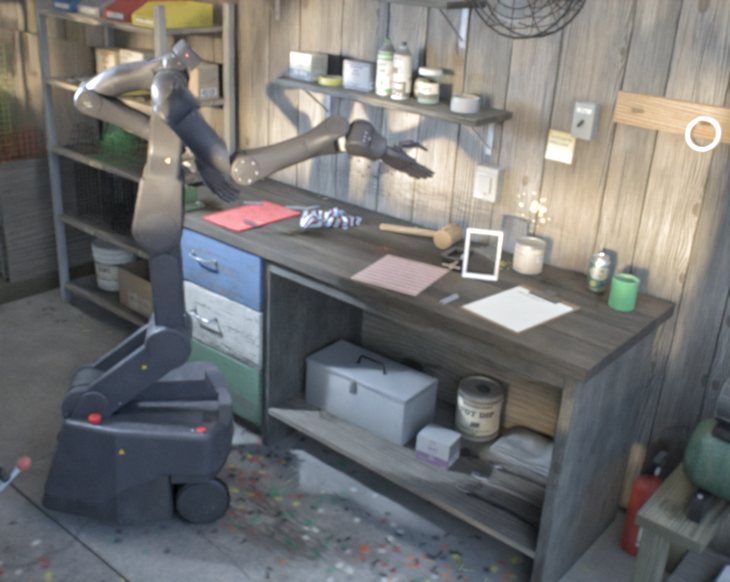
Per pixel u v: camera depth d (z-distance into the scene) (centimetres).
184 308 280.2
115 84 269.9
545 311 258.2
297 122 363.3
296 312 324.5
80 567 267.7
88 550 275.2
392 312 271.6
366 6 322.6
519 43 285.0
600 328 250.2
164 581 264.2
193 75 373.3
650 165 267.5
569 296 272.0
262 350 321.0
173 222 260.9
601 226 283.5
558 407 307.1
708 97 249.9
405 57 297.5
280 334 320.9
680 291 271.6
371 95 307.2
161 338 275.7
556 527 256.2
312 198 355.1
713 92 248.6
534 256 285.8
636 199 272.9
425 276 279.9
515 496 285.3
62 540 278.8
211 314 332.9
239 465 323.5
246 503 302.4
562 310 259.7
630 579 277.4
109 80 269.4
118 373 278.1
